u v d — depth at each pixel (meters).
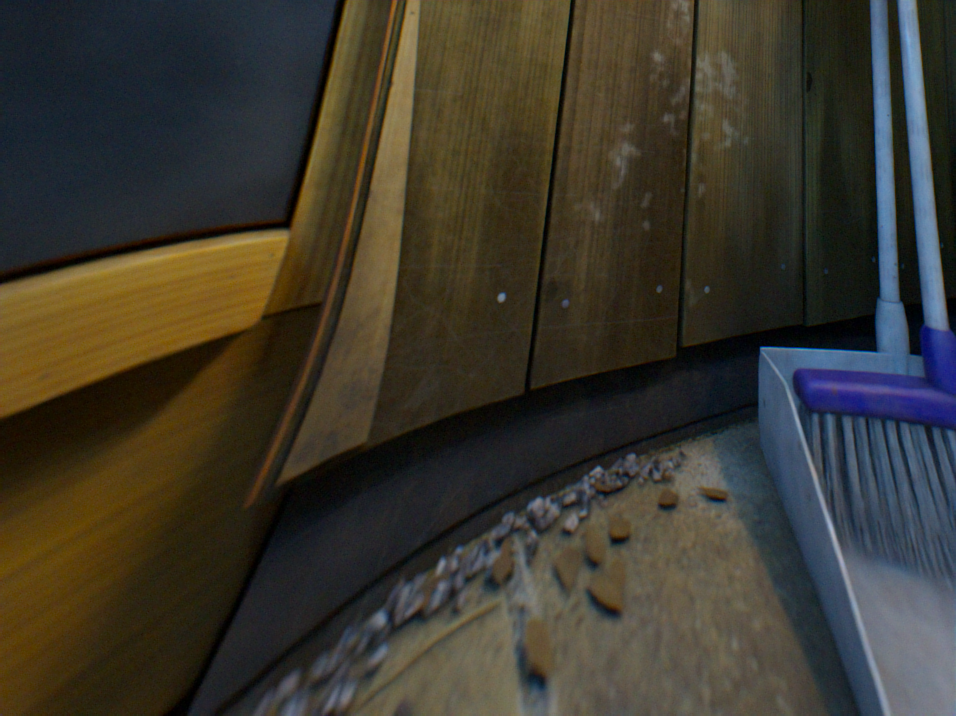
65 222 0.331
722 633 0.342
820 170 0.622
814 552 0.367
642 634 0.338
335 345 0.350
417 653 0.337
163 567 0.342
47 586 0.329
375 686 0.334
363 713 0.328
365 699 0.331
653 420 0.477
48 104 0.333
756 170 0.568
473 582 0.361
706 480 0.429
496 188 0.419
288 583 0.354
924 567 0.396
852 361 0.493
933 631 0.366
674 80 0.529
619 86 0.493
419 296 0.379
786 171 0.592
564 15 0.474
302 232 0.366
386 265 0.369
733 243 0.536
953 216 0.756
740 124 0.566
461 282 0.395
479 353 0.394
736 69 0.576
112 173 0.338
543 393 0.429
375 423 0.359
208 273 0.331
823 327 0.606
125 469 0.335
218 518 0.348
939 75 0.794
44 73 0.334
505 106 0.432
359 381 0.354
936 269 0.454
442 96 0.407
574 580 0.358
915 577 0.388
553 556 0.369
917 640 0.359
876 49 0.572
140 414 0.336
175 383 0.340
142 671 0.342
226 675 0.347
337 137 0.384
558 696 0.320
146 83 0.347
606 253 0.460
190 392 0.342
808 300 0.579
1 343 0.308
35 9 0.337
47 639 0.331
